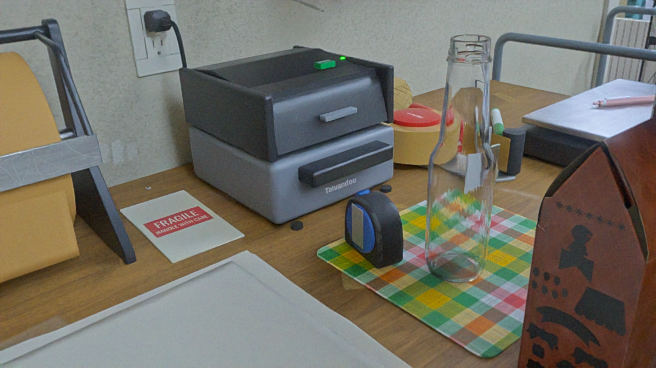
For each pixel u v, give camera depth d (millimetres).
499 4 1290
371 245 586
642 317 338
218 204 752
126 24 777
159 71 822
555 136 816
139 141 840
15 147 523
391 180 801
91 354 447
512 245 629
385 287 566
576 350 367
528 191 753
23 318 545
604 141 314
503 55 1360
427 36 1169
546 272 368
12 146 521
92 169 633
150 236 677
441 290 558
